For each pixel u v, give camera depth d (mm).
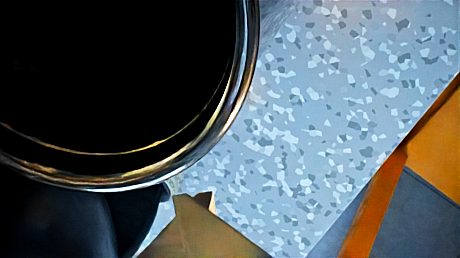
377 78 273
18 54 220
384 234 1455
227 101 172
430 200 1393
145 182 190
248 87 171
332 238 1496
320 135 290
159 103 210
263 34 183
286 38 278
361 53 271
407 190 1399
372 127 282
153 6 254
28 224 231
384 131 281
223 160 309
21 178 237
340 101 282
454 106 1131
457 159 1166
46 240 233
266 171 305
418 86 270
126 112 211
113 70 227
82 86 220
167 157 186
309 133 292
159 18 250
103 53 232
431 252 1440
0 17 222
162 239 89
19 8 227
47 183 200
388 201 1113
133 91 219
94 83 222
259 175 307
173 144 187
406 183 1393
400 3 259
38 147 203
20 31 224
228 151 307
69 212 243
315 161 296
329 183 298
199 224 90
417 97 272
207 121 177
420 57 265
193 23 248
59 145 204
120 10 248
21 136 205
